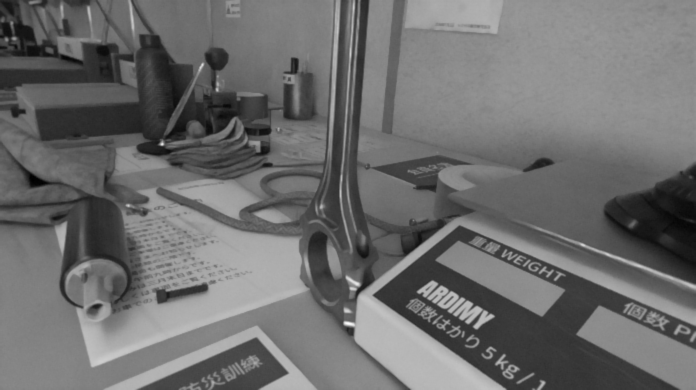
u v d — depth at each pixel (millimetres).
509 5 692
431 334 218
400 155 760
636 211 257
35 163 438
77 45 1298
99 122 747
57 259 354
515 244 263
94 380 236
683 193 245
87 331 272
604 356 190
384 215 488
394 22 874
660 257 223
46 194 425
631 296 215
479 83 758
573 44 631
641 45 570
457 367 201
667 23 545
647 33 562
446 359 206
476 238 274
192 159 602
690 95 541
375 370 256
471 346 207
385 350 241
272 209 484
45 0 2046
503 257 255
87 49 1262
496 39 719
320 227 287
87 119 733
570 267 239
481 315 222
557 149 678
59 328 274
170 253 373
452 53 788
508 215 268
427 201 541
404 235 391
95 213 340
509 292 231
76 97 778
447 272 253
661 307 206
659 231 235
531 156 712
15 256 354
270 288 331
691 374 176
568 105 653
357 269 262
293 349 268
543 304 220
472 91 772
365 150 776
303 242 315
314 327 290
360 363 260
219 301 310
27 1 4213
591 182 350
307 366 255
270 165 638
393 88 910
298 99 1016
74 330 273
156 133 746
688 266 216
